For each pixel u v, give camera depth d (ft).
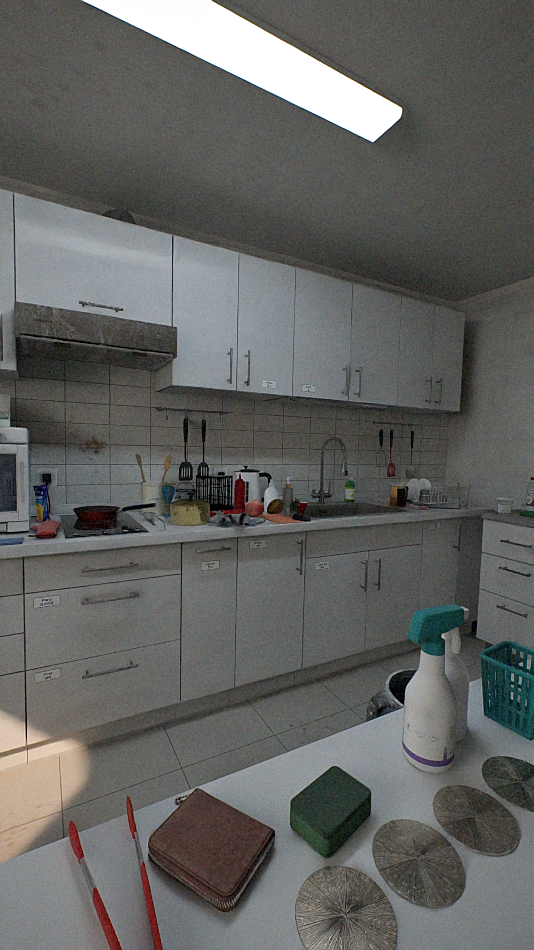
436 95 4.437
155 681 5.668
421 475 10.542
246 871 1.490
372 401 8.192
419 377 8.755
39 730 5.025
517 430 9.318
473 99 4.475
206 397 7.690
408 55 3.994
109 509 6.670
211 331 6.525
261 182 5.984
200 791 1.823
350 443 9.378
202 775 5.097
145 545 5.340
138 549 5.428
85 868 1.487
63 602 5.047
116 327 5.588
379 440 9.536
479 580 8.918
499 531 7.848
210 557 5.919
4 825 4.371
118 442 7.013
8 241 5.191
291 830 1.728
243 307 6.751
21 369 6.275
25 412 6.340
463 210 6.553
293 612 6.672
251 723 6.070
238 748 5.565
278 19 3.688
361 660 7.742
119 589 5.351
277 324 7.068
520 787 1.966
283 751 5.531
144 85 4.406
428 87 4.341
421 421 10.401
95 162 5.647
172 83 4.373
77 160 5.616
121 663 5.432
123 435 7.043
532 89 4.333
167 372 6.496
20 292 5.290
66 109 4.754
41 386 6.415
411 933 1.372
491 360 9.835
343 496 9.324
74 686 5.178
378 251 7.994
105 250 5.722
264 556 6.340
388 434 9.905
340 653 7.207
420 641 2.041
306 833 1.673
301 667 6.831
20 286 5.286
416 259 8.289
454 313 9.119
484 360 9.990
